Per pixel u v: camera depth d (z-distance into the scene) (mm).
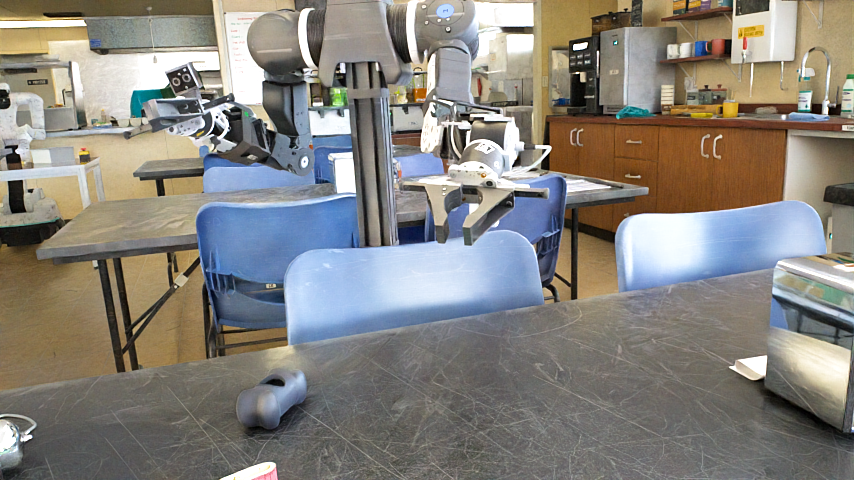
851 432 579
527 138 10049
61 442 650
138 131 994
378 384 750
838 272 597
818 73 3549
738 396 681
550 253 2076
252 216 1684
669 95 4407
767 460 561
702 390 699
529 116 9430
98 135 6256
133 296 3871
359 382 758
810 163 3153
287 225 1717
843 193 2817
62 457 621
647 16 4864
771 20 3578
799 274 620
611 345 833
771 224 1295
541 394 706
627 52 4385
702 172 3633
